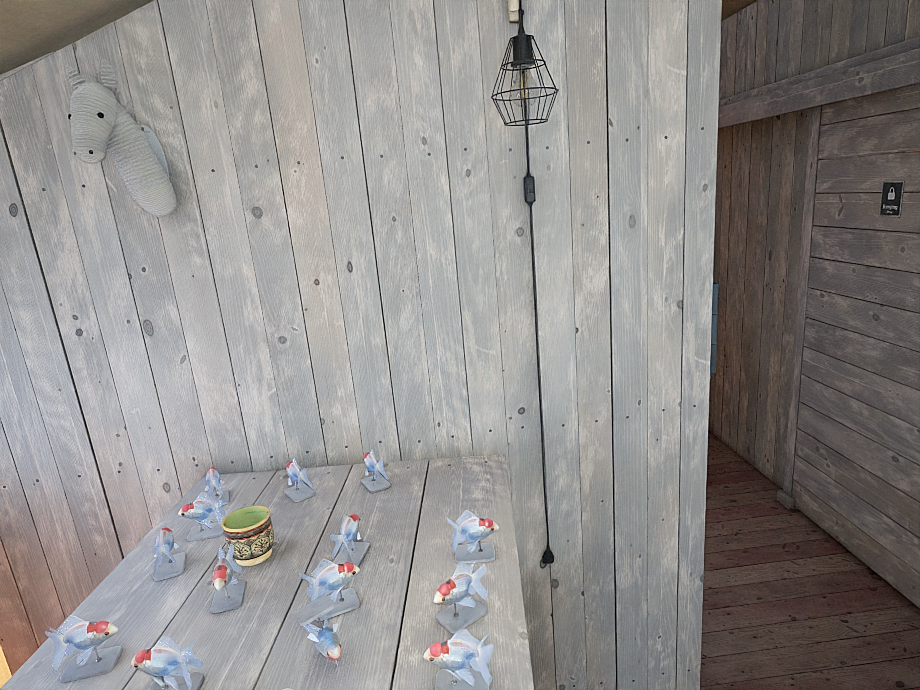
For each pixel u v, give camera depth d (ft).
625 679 5.964
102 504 4.984
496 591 3.213
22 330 4.546
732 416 12.083
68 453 4.840
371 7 4.157
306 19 4.142
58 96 4.143
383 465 4.849
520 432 5.133
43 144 4.216
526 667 2.687
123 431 4.832
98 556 5.109
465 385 4.973
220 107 4.247
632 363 5.048
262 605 3.261
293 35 4.163
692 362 5.095
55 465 4.858
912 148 6.856
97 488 4.942
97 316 4.569
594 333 4.946
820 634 7.250
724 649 7.152
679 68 4.441
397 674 2.710
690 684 6.057
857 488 8.363
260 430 4.928
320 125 4.334
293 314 4.691
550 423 5.136
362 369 4.860
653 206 4.704
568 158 4.549
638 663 5.923
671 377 5.116
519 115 4.433
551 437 5.173
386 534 3.845
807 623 7.442
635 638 5.836
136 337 4.637
